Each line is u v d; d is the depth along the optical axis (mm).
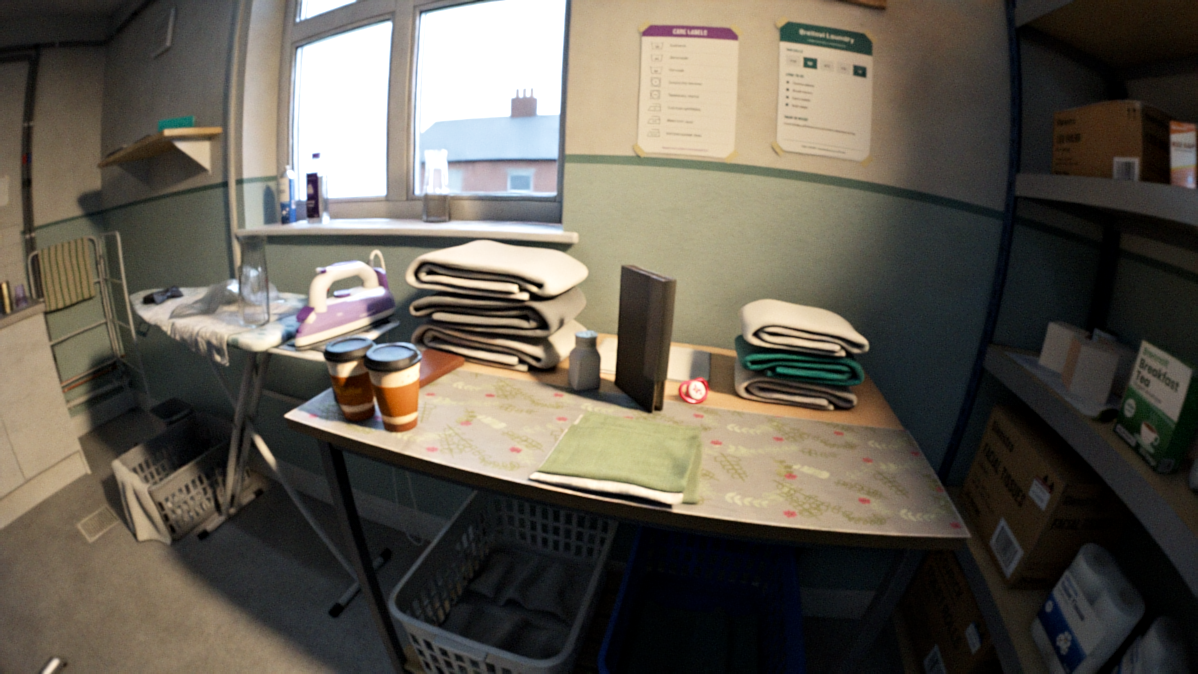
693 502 535
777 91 875
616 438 654
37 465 1095
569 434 673
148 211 1550
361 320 987
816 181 915
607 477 556
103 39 1323
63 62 1113
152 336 1814
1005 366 768
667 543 1228
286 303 1123
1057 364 704
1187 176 252
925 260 894
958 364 935
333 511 1629
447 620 1070
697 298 1067
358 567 803
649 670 926
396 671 938
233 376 1641
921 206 861
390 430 653
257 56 1211
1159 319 518
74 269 1543
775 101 884
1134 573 456
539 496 572
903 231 891
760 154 930
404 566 1419
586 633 1056
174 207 1476
